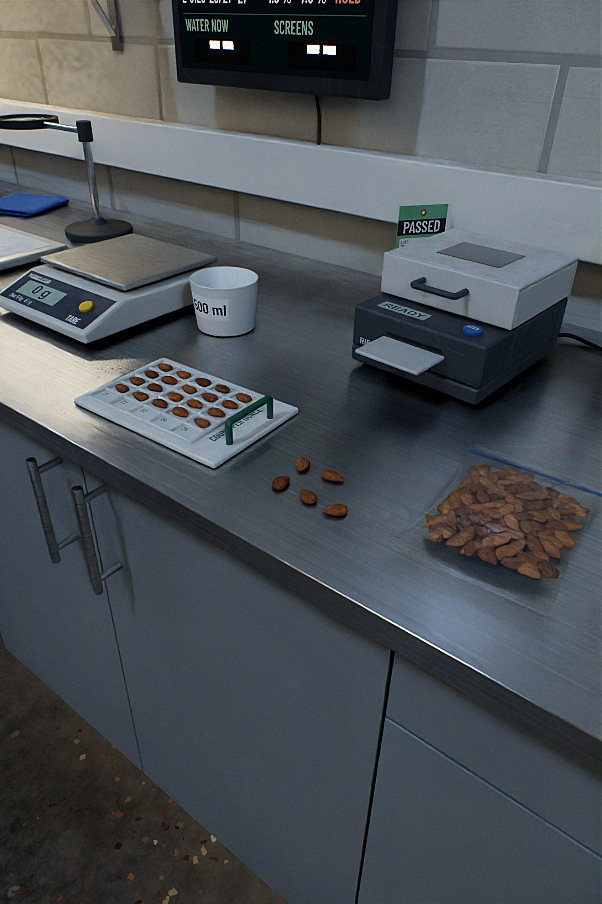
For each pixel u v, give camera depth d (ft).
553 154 3.064
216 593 2.403
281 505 2.035
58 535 3.111
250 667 2.484
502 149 3.197
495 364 2.523
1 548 3.723
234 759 2.949
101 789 4.284
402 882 2.463
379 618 1.668
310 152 3.672
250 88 3.620
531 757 1.730
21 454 2.973
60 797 4.234
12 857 3.926
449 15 3.088
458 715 1.842
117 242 3.622
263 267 4.011
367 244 3.901
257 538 1.903
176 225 4.794
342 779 2.412
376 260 3.910
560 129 3.002
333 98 3.635
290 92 3.478
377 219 3.594
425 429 2.436
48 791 4.266
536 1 2.849
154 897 3.762
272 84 3.514
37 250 3.983
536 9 2.862
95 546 2.898
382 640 1.699
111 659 3.383
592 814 1.679
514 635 1.617
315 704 2.303
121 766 4.418
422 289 2.585
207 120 4.245
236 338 3.103
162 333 3.135
